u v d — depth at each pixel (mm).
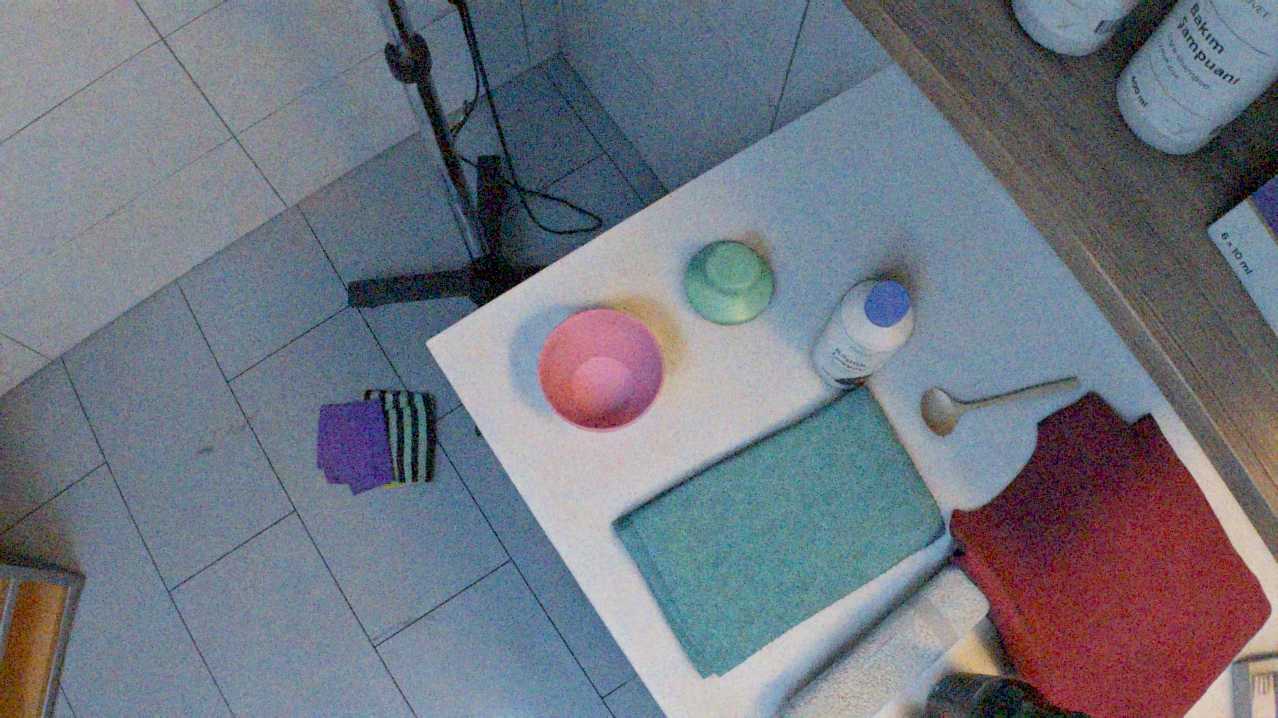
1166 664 714
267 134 1590
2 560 1594
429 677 1578
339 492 1668
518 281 1655
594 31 1670
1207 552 733
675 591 726
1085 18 464
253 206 1746
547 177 1848
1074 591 725
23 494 1657
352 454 1673
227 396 1717
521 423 787
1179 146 472
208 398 1716
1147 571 729
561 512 766
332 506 1661
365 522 1653
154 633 1589
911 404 794
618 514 766
